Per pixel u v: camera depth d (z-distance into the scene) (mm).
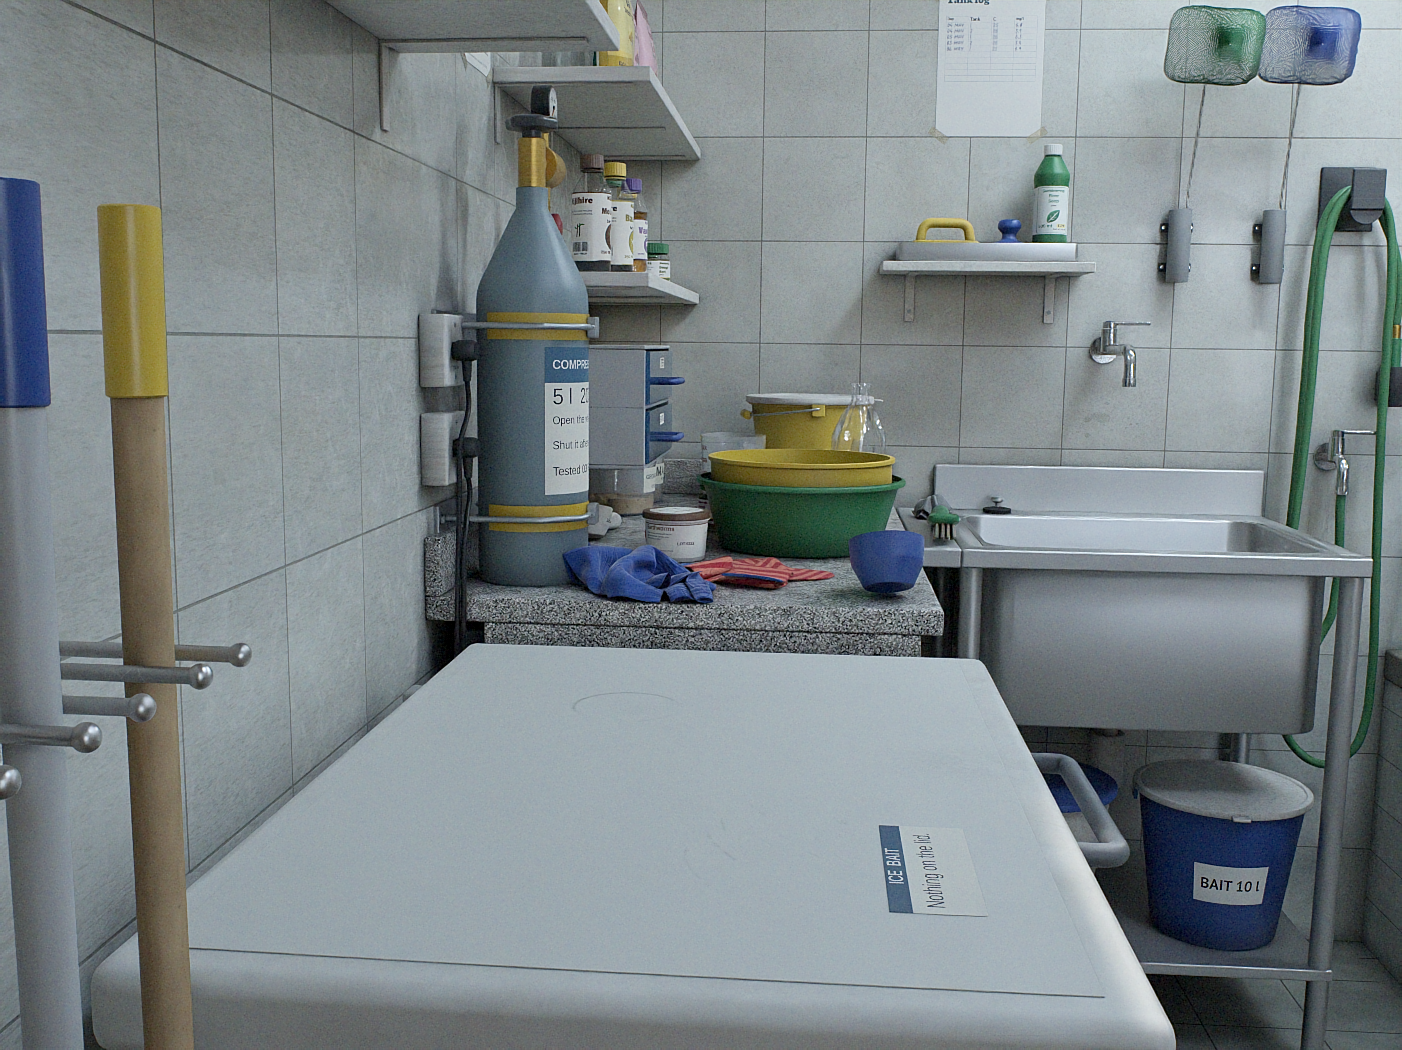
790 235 2616
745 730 1194
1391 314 2455
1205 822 2202
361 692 1367
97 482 852
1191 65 2354
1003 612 2176
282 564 1155
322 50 1216
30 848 522
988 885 855
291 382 1165
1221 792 2278
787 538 1879
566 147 2392
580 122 2180
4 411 498
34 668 514
